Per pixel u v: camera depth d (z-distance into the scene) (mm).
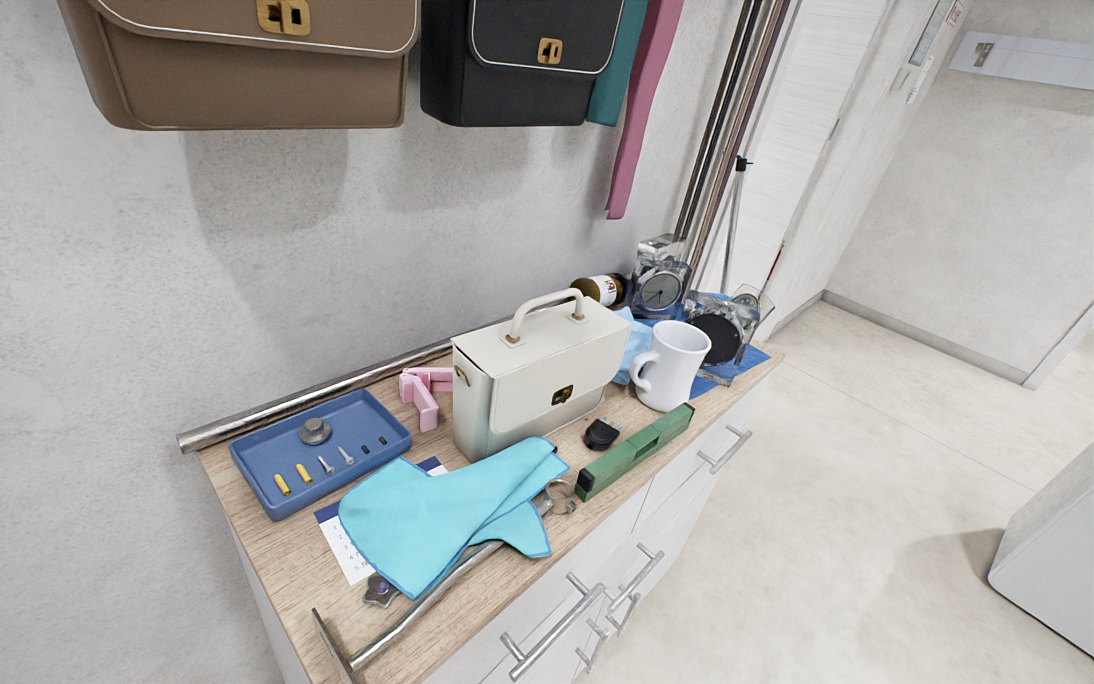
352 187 575
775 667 1214
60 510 516
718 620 1294
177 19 308
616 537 696
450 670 467
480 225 750
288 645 562
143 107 329
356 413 641
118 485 547
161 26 305
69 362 459
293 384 647
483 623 454
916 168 2712
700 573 1403
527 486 578
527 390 551
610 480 599
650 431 640
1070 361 3043
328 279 610
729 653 1226
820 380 2401
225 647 796
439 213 684
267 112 383
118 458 533
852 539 1592
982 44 2173
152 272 472
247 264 532
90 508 537
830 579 1452
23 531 500
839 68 1993
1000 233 2549
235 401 599
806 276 2657
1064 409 2523
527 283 906
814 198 2244
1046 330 2537
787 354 2573
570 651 866
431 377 689
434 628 435
